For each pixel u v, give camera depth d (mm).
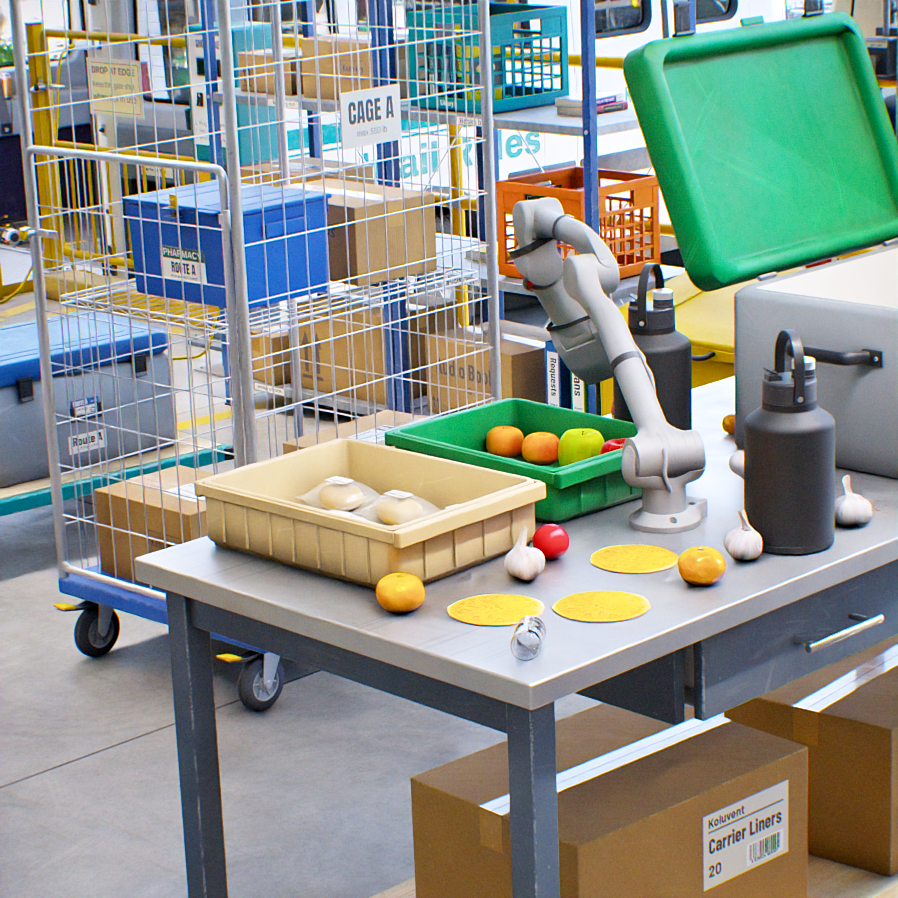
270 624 3338
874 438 3711
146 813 4700
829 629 3383
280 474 3597
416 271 5442
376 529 3239
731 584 3252
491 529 3371
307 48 7288
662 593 3228
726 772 3571
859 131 4247
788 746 3657
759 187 4028
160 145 9225
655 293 3838
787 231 4052
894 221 4215
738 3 12249
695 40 3950
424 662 3053
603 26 12121
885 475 3713
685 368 3851
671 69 3943
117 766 4936
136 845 4557
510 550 3425
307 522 3342
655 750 3662
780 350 3385
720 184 3963
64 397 6345
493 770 3613
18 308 9525
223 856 3599
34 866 4484
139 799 4767
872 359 3673
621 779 3561
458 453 3643
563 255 6775
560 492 3523
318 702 5240
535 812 3011
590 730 3751
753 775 3576
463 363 7084
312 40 7264
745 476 3386
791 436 3313
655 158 3897
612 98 6747
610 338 3601
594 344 3948
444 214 11255
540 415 3892
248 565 3419
